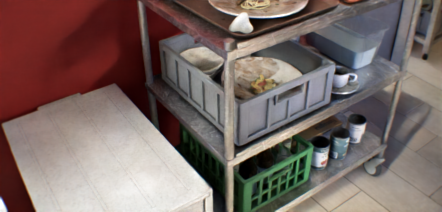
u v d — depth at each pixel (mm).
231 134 1096
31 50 1266
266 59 1421
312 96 1286
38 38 1262
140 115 1309
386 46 2319
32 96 1338
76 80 1410
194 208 1069
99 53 1415
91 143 1200
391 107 1610
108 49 1428
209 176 1525
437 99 2318
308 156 1465
